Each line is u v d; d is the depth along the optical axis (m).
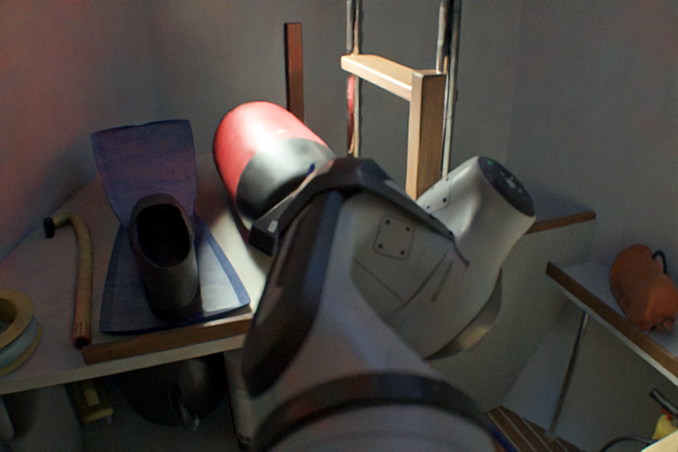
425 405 0.217
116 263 0.801
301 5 1.567
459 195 0.451
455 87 0.701
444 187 0.469
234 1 1.490
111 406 0.870
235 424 0.828
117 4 1.201
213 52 1.532
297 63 1.125
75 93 1.048
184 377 0.795
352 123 1.023
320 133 1.771
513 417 2.101
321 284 0.274
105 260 0.829
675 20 1.486
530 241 1.805
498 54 1.889
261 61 1.597
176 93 1.543
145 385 0.783
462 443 0.206
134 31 1.312
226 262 0.807
